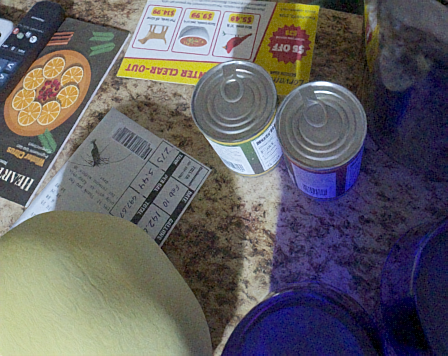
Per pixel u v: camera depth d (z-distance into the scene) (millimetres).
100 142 475
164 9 571
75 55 536
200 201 432
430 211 411
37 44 531
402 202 417
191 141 468
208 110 371
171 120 483
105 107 499
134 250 319
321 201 423
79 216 340
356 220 411
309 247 402
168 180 445
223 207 427
